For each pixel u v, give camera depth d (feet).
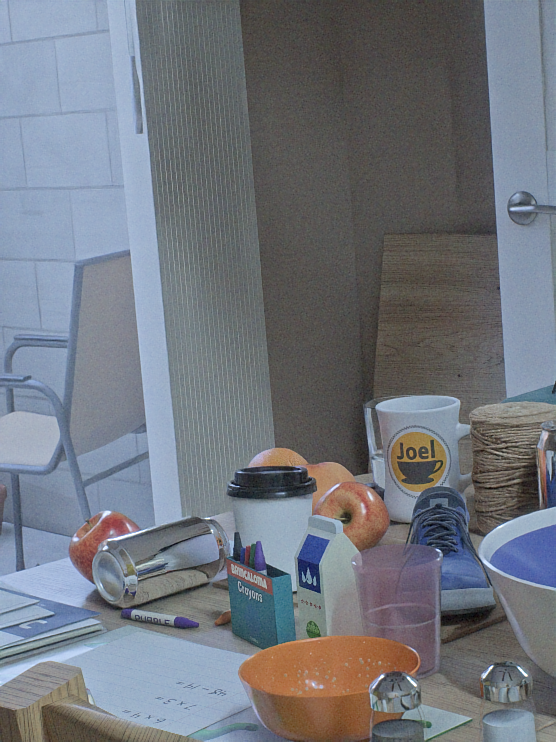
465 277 11.950
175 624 5.018
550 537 4.552
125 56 11.077
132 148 11.180
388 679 3.598
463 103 11.903
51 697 2.506
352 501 5.479
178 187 11.304
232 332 11.662
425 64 12.102
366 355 13.018
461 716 4.129
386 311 12.499
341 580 4.637
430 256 12.198
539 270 10.717
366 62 12.520
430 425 5.866
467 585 4.783
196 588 5.415
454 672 4.460
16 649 4.839
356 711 3.866
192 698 4.392
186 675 4.573
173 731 4.173
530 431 5.546
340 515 5.537
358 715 3.873
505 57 10.606
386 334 12.492
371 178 12.674
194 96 11.351
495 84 10.681
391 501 5.970
